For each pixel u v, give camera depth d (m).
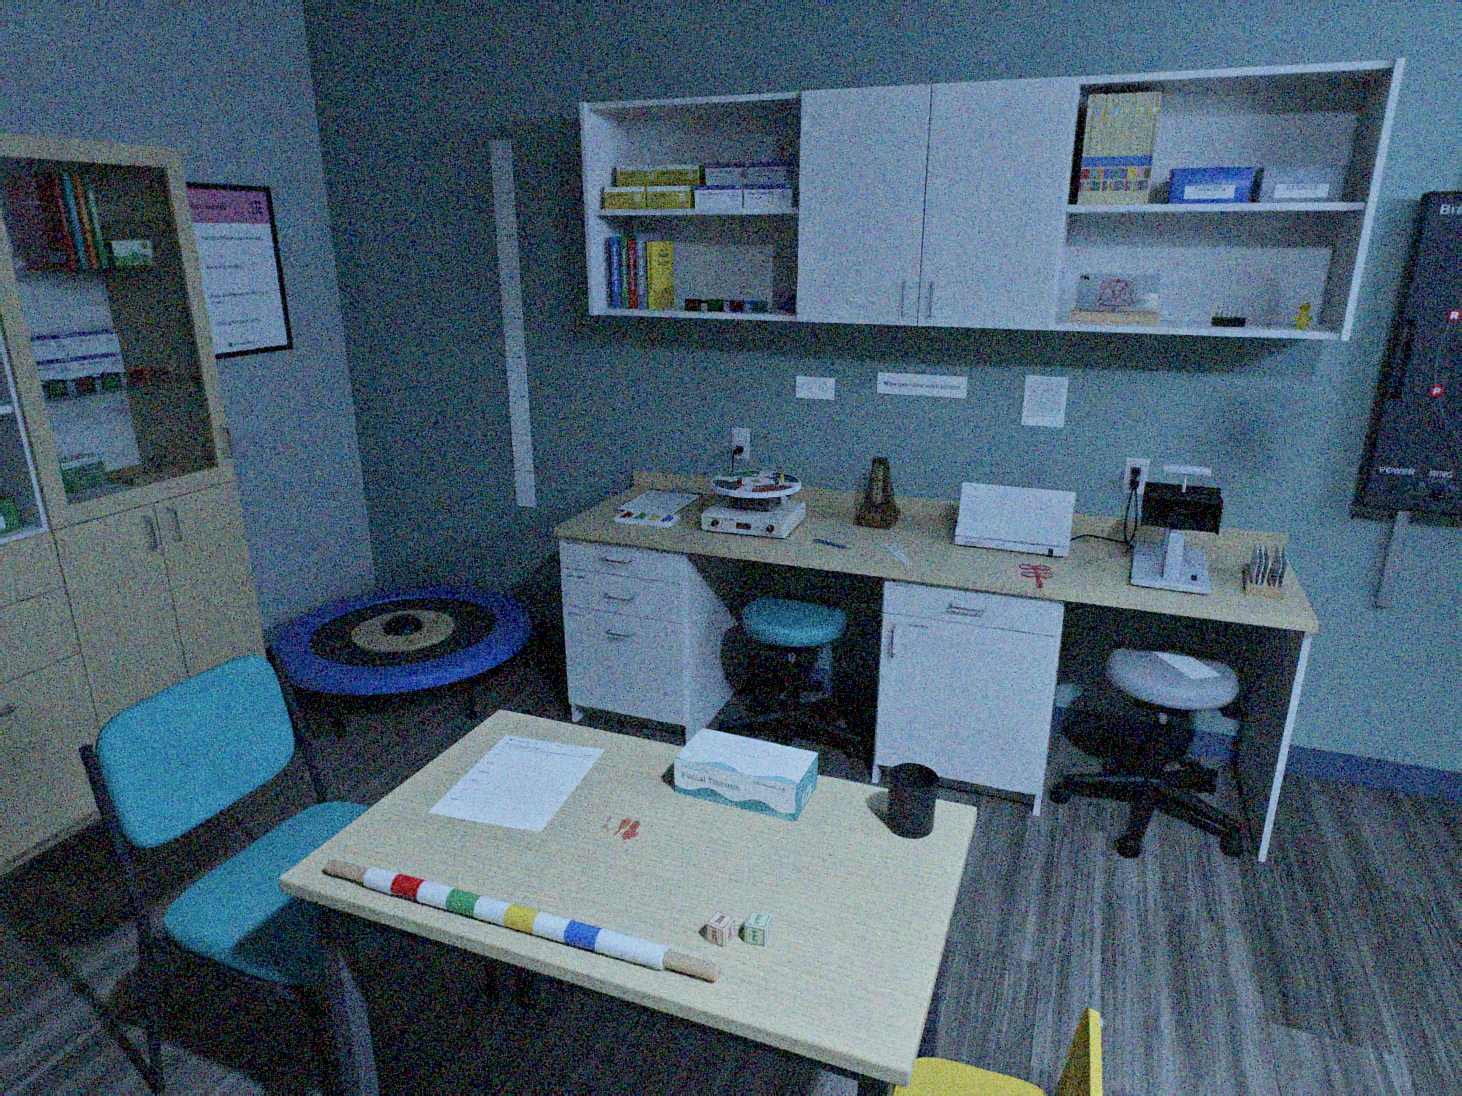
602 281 3.243
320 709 3.520
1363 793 2.995
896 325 3.153
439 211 3.658
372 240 3.810
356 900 1.437
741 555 2.939
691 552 3.001
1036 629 2.689
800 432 3.387
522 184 3.497
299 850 1.983
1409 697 2.918
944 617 2.779
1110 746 3.095
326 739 3.311
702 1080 1.978
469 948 1.370
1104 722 3.289
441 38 3.444
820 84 3.018
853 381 3.262
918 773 1.628
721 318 3.072
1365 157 2.430
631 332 3.513
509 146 3.466
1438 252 2.492
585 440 3.722
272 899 1.835
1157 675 2.662
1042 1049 2.054
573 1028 2.107
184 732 1.882
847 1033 1.198
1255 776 2.841
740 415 3.452
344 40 3.591
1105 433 3.014
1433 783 2.961
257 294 3.559
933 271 2.771
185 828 1.886
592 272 3.174
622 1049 2.053
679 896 1.446
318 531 3.993
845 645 3.091
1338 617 2.925
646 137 3.260
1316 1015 2.144
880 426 3.274
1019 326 2.729
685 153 3.227
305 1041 2.073
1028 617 2.687
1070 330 2.702
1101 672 3.245
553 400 3.721
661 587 3.107
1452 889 2.557
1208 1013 2.149
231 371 3.506
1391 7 2.455
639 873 1.498
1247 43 2.587
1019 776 2.841
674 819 1.636
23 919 2.441
